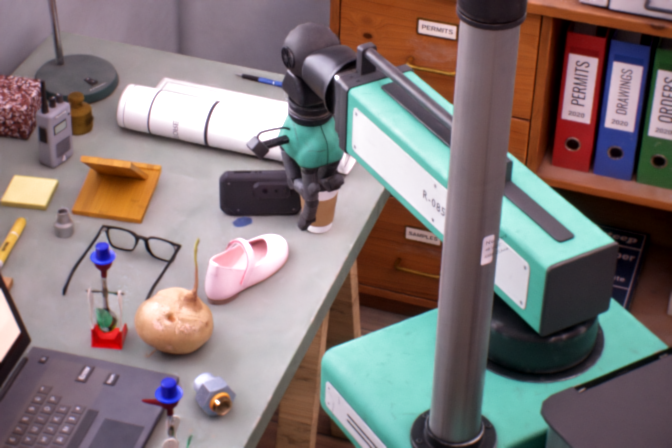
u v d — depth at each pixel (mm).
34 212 2776
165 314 2420
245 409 2395
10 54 3207
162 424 2366
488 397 1782
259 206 2764
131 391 2399
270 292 2615
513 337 1790
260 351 2499
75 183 2847
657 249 3876
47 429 2329
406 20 3342
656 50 3261
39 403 2373
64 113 2850
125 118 2949
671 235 3861
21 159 2904
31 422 2342
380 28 3372
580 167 3460
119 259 2676
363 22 3377
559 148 3452
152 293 2607
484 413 1761
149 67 3165
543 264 1723
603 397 1682
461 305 1598
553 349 1792
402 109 1958
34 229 2738
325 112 2179
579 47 3312
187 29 4047
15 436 2317
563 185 3439
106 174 2829
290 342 2517
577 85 3359
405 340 1856
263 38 3988
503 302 1832
